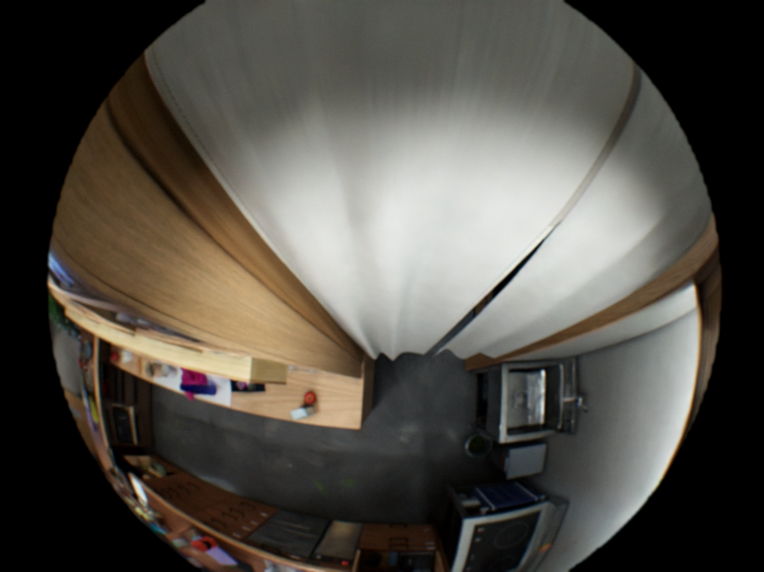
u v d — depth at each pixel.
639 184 0.161
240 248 0.266
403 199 0.214
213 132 0.147
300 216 0.247
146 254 0.142
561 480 1.121
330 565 0.919
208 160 0.186
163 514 0.803
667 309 0.443
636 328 0.653
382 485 1.785
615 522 0.358
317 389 1.369
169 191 0.152
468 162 0.194
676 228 0.191
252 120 0.140
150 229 0.143
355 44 0.096
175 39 0.055
